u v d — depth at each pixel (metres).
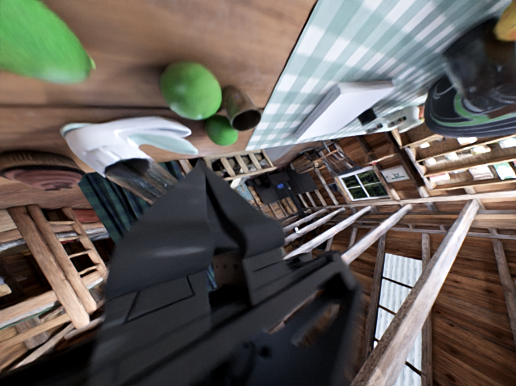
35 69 0.074
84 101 0.133
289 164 3.856
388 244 2.649
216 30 0.113
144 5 0.089
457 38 0.217
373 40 0.170
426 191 2.112
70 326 1.771
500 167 1.354
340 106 0.270
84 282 1.466
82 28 0.090
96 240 2.547
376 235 1.715
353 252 1.492
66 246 2.300
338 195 3.496
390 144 2.076
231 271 0.050
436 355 1.579
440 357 1.553
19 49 0.066
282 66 0.166
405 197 2.367
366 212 2.703
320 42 0.151
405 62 0.233
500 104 0.265
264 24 0.120
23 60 0.070
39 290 1.694
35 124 0.138
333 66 0.190
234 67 0.148
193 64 0.116
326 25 0.136
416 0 0.141
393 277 2.320
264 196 4.528
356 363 2.026
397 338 0.653
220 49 0.127
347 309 0.051
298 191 4.540
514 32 0.166
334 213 3.187
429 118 0.375
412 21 0.162
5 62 0.069
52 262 1.310
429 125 0.388
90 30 0.092
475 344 1.447
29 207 1.357
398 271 2.317
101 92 0.130
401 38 0.181
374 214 2.546
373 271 2.570
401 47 0.197
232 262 0.050
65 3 0.080
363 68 0.214
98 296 2.314
